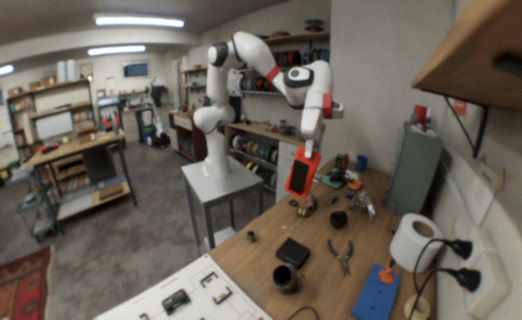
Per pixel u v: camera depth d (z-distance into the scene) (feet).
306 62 5.346
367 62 2.999
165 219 6.123
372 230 1.857
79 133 4.453
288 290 1.236
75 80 4.468
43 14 2.548
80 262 3.628
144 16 5.693
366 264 1.448
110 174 7.221
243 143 8.470
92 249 4.206
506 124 0.577
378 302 1.030
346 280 1.327
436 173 2.243
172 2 5.253
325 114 1.734
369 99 3.178
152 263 4.339
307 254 1.571
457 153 1.507
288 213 2.220
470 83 0.431
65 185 7.182
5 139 5.581
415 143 1.759
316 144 1.744
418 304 0.920
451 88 0.731
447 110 2.127
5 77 4.740
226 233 4.674
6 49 2.477
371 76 3.025
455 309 0.621
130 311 0.927
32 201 3.391
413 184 1.860
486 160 0.825
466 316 0.479
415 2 1.972
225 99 3.025
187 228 5.826
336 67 3.479
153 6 5.222
